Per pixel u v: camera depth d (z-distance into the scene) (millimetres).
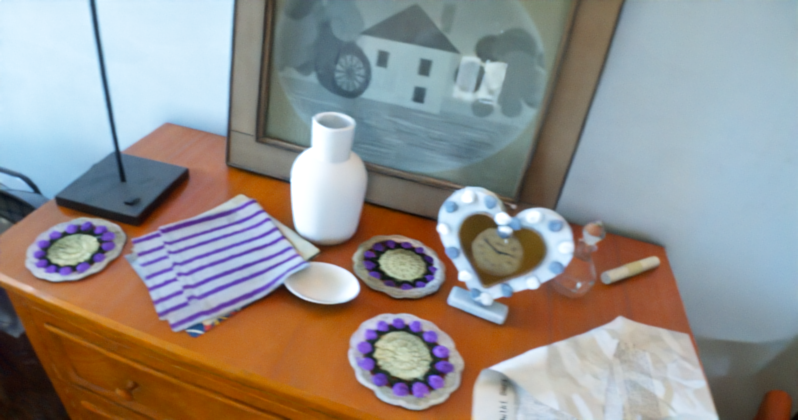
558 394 491
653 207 713
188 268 573
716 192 669
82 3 820
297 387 471
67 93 949
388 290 584
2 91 1007
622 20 592
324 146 581
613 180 711
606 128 673
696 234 713
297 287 569
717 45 569
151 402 639
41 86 961
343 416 462
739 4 535
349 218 629
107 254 587
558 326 573
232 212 665
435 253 651
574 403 483
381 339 525
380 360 502
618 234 756
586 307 605
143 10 792
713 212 686
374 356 508
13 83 983
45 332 631
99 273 564
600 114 665
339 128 615
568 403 483
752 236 685
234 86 728
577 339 538
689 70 596
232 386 542
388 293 582
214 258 590
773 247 682
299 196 613
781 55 547
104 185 681
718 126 621
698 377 523
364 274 603
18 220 1048
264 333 521
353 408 459
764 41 546
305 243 626
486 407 472
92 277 558
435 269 624
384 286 589
